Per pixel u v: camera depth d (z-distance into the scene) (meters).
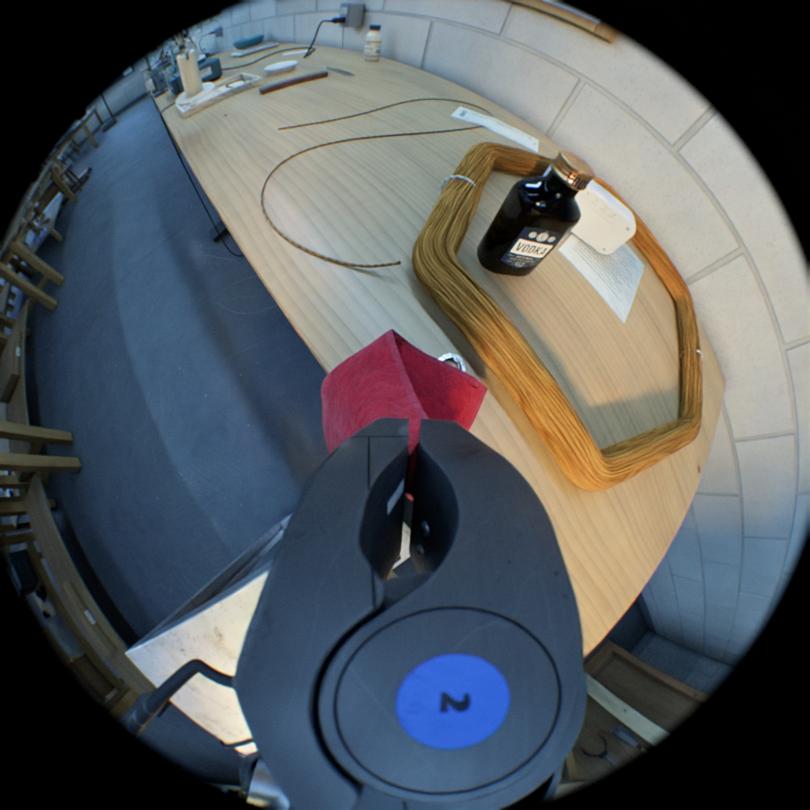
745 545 0.298
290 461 0.986
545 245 0.199
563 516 0.222
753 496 0.278
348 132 0.273
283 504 0.955
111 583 0.709
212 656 0.150
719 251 0.210
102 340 0.917
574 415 0.197
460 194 0.223
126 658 0.423
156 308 0.994
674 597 0.697
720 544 0.410
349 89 0.306
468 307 0.204
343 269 0.232
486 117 0.328
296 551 0.050
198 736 0.503
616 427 0.245
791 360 0.130
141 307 0.981
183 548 0.851
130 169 1.103
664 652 0.739
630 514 0.233
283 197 0.239
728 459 0.356
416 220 0.252
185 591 0.809
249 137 0.255
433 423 0.110
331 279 0.229
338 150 0.262
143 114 1.289
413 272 0.240
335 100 0.292
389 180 0.260
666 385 0.271
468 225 0.236
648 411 0.258
